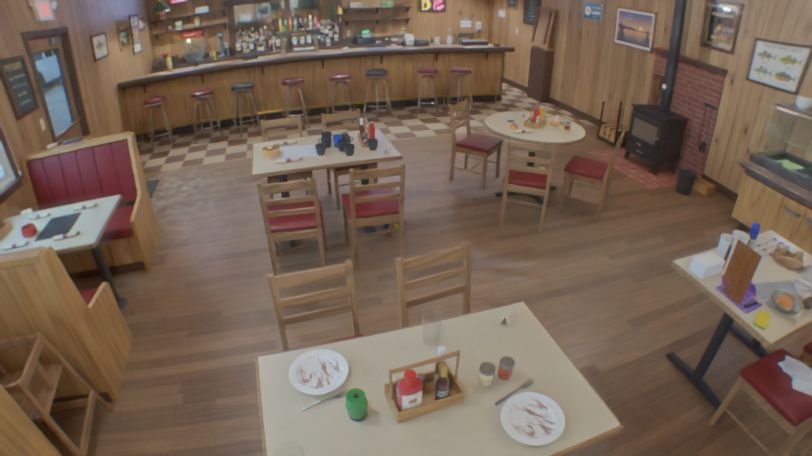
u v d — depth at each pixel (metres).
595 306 3.076
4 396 1.252
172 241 3.838
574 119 7.283
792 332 1.680
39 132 3.345
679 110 5.219
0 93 2.756
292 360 1.663
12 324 1.793
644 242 3.832
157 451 1.996
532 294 3.213
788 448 1.620
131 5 6.254
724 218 4.262
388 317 3.008
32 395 1.507
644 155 5.302
